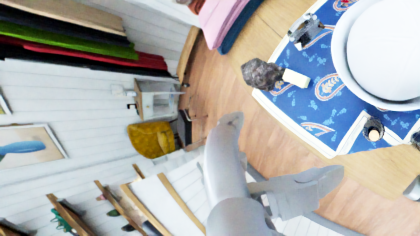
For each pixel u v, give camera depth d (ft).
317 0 0.566
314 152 0.862
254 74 0.408
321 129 0.845
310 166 3.109
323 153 0.886
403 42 0.484
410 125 1.046
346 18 0.538
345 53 0.702
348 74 0.706
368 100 0.666
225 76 1.223
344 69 0.665
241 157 0.277
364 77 0.604
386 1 0.459
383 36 0.467
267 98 0.642
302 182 0.261
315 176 0.303
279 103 0.692
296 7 0.516
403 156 1.091
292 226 2.364
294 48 0.633
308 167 3.094
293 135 0.781
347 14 0.520
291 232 2.192
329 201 3.495
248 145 2.247
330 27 0.683
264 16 0.390
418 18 0.465
